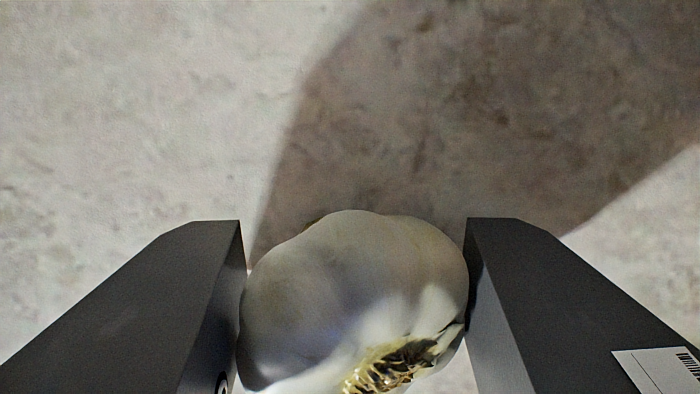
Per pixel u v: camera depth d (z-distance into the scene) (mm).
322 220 89
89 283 117
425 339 88
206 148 112
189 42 109
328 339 77
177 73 110
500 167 114
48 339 73
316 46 109
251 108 111
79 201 114
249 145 112
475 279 94
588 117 113
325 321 77
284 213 115
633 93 112
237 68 110
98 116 111
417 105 112
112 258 116
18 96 110
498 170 114
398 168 114
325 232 83
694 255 118
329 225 84
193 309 78
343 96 111
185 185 113
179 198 114
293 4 108
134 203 114
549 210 116
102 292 82
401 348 85
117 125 111
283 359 78
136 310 78
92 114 111
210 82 110
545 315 76
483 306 89
